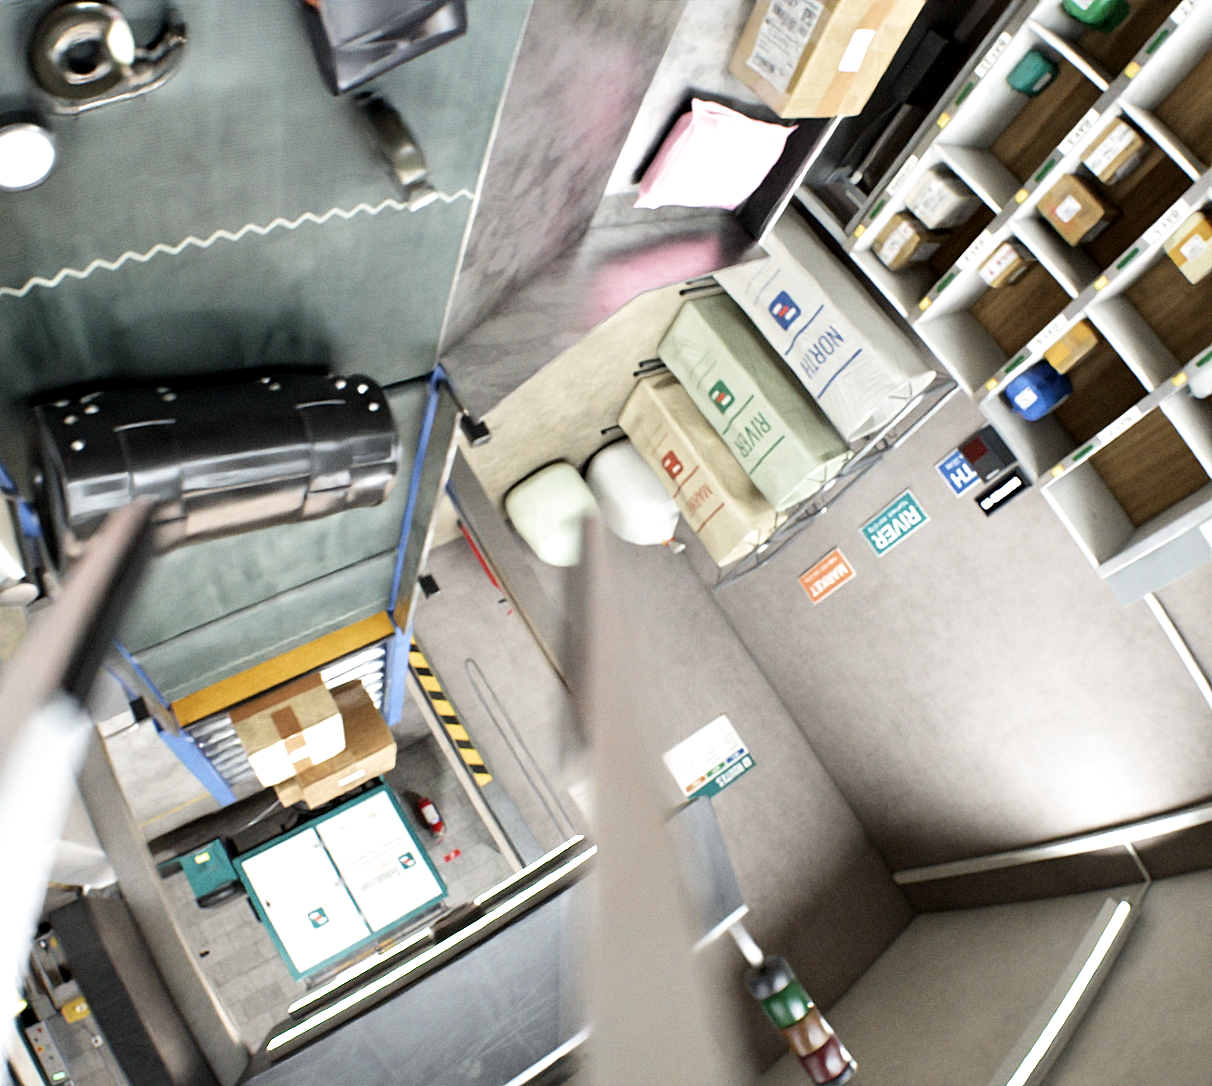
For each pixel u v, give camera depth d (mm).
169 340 532
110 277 444
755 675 3700
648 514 3405
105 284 446
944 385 2063
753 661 3737
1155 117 1429
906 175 1776
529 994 607
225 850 5025
